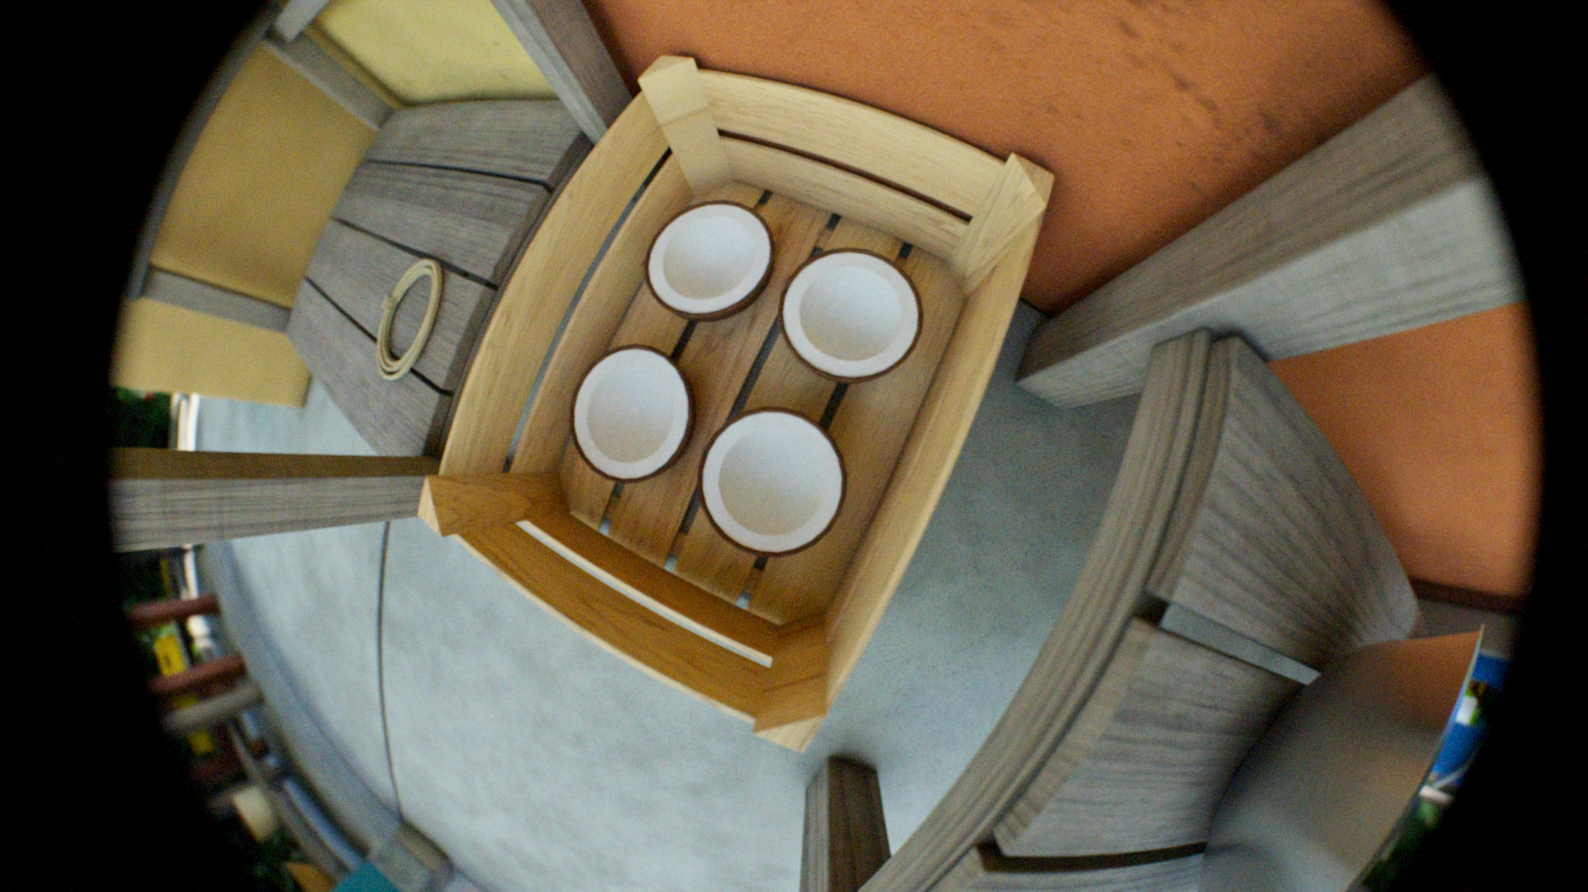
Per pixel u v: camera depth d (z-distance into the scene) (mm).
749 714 202
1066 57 121
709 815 350
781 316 295
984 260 291
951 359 305
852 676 356
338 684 351
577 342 305
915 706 355
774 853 348
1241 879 54
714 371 355
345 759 344
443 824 343
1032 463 362
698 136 280
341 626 355
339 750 344
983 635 357
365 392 247
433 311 243
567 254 243
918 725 354
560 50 156
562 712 354
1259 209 96
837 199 331
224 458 62
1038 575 359
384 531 362
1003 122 185
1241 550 121
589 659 356
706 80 220
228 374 181
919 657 357
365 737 348
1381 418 138
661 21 172
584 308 293
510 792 349
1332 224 57
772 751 354
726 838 349
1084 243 248
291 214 210
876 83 195
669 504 352
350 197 256
